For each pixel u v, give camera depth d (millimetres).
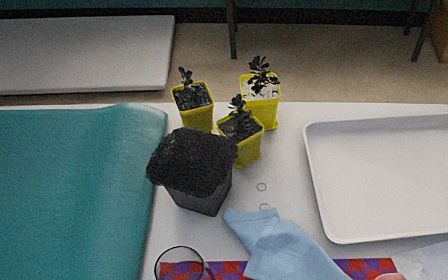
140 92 1843
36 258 624
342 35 2097
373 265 663
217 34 2056
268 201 711
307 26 2119
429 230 695
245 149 696
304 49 2030
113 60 1827
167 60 1850
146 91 1840
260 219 689
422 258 672
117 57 1838
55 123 740
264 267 638
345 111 819
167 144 614
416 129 802
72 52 1843
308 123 770
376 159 762
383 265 664
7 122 737
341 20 2114
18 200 671
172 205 699
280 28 2100
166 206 698
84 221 646
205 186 594
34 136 725
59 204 670
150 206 684
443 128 808
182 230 678
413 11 1998
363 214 705
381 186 734
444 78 1982
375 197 722
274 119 764
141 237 651
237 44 2026
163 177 601
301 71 1953
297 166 749
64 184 689
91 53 1844
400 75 1975
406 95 1911
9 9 1954
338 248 675
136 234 648
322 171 743
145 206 675
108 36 1904
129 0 1957
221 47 2010
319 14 2078
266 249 651
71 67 1797
